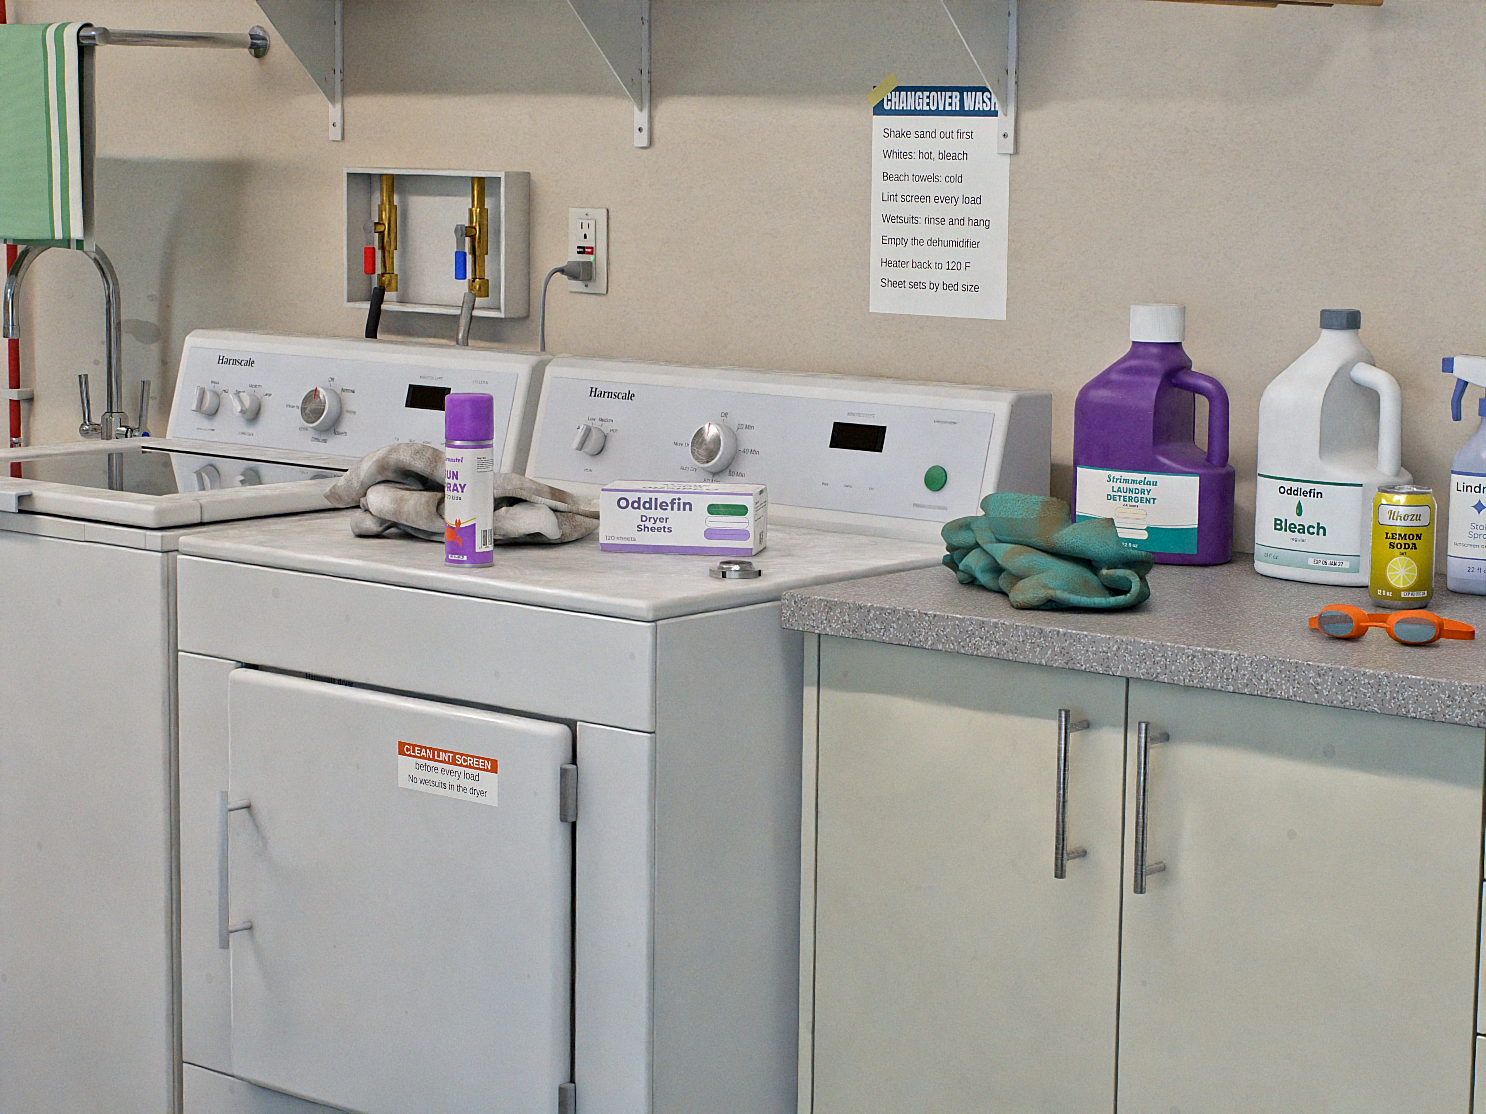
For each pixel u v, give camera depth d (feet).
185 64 16.071
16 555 13.032
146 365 16.479
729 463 13.073
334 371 14.630
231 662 12.245
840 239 13.517
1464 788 9.744
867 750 11.216
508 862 11.281
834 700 11.290
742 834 11.315
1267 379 12.258
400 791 11.601
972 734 10.916
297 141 15.599
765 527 12.213
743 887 11.347
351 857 11.802
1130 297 12.620
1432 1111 9.917
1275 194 12.162
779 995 11.557
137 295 16.473
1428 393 11.828
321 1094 12.030
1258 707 10.183
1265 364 12.258
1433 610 10.959
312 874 11.948
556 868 11.150
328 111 15.440
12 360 17.030
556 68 14.463
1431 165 11.735
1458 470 11.315
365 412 14.458
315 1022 12.014
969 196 13.068
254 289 15.897
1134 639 10.304
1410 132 11.777
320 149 15.500
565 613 11.095
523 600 11.221
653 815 10.949
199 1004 12.552
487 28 14.715
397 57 15.106
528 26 14.550
